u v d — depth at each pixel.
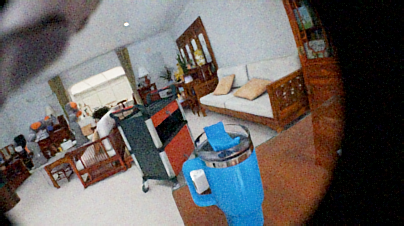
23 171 4.387
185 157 1.919
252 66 2.416
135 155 1.838
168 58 5.841
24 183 4.094
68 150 3.076
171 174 1.635
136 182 2.211
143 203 1.747
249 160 0.251
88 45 3.924
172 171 1.637
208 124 3.149
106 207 1.909
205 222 0.379
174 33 5.358
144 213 1.594
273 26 1.992
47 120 3.224
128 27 3.885
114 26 3.478
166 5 3.461
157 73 5.839
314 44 1.293
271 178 0.418
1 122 4.742
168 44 5.780
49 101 5.327
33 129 2.904
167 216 1.449
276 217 0.310
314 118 0.567
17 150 4.675
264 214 0.331
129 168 2.698
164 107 1.799
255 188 0.261
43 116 5.347
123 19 3.314
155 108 1.796
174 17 4.507
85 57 4.775
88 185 2.655
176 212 1.455
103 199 2.100
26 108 5.211
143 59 5.697
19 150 4.718
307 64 1.417
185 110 4.848
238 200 0.262
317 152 0.414
